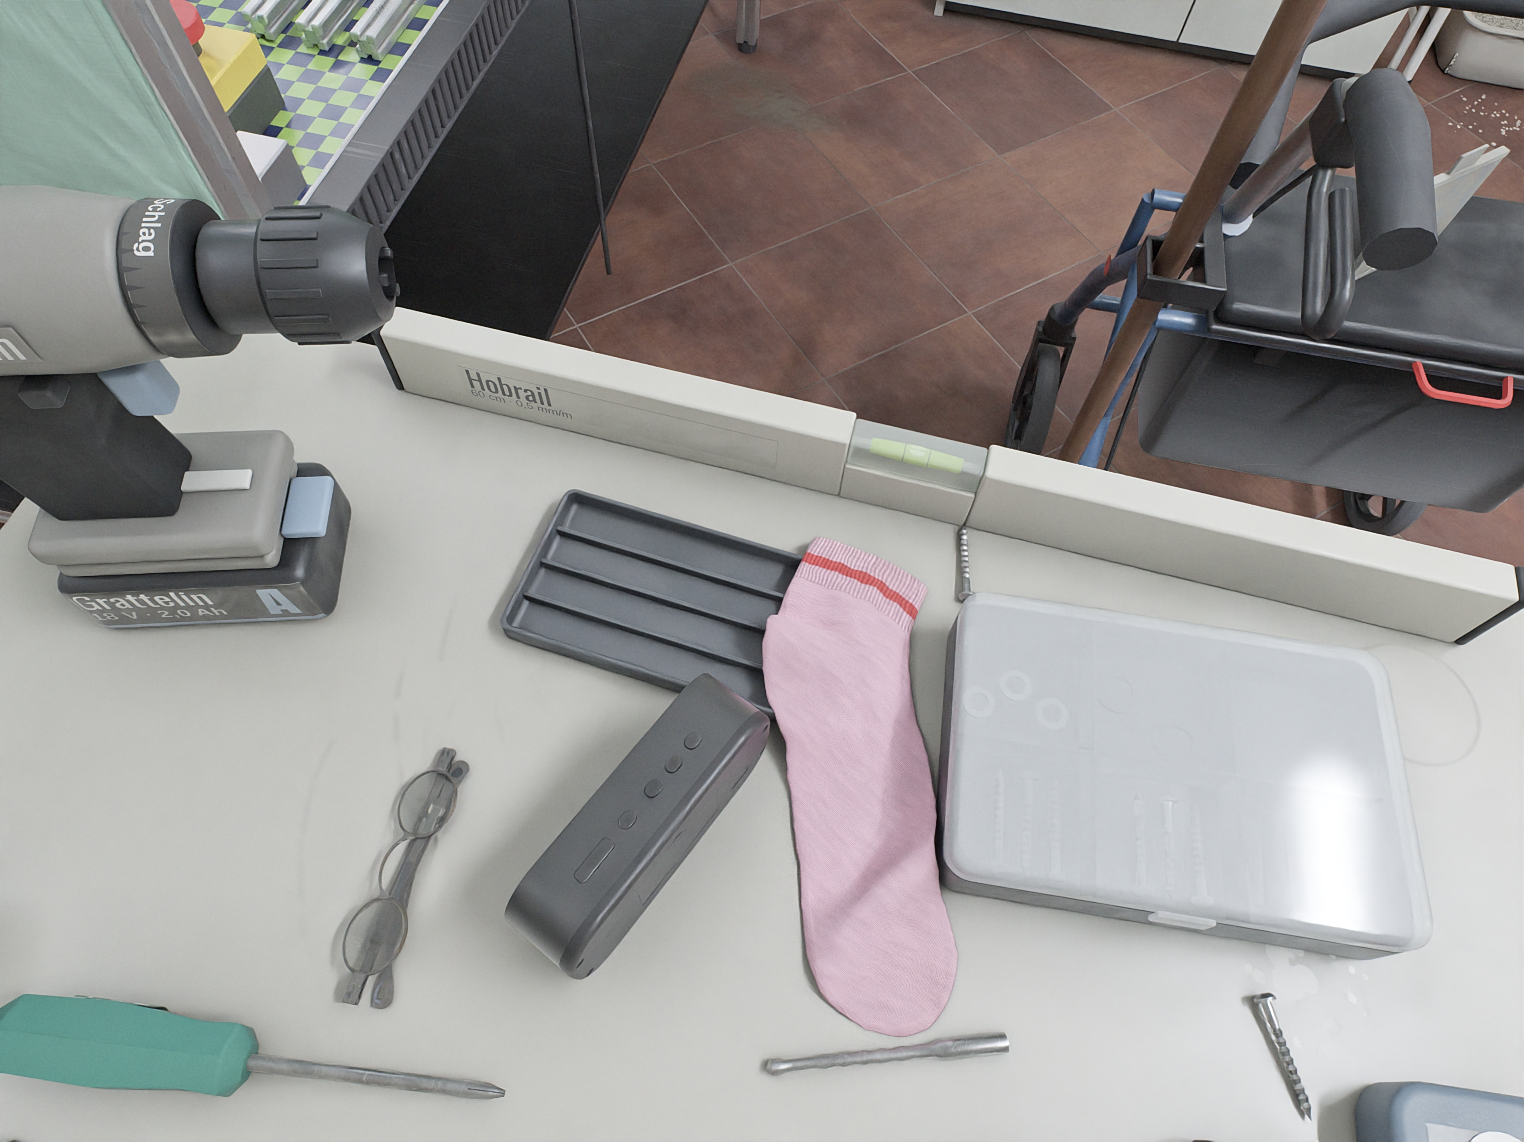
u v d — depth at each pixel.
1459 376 0.879
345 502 0.497
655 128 1.873
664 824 0.375
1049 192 1.823
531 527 0.514
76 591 0.439
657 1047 0.394
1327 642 0.497
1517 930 0.429
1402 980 0.417
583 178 1.455
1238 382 0.967
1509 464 0.994
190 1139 0.373
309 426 0.541
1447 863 0.443
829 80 1.966
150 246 0.303
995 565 0.512
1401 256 0.502
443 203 1.417
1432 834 0.449
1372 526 1.398
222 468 0.435
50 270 0.298
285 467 0.445
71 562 0.421
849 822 0.440
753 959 0.412
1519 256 0.890
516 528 0.513
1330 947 0.404
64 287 0.301
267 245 0.309
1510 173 1.899
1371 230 0.499
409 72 0.723
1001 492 0.489
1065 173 1.851
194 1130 0.374
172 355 0.327
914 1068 0.394
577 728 0.460
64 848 0.424
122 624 0.466
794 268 1.700
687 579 0.498
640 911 0.409
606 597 0.491
